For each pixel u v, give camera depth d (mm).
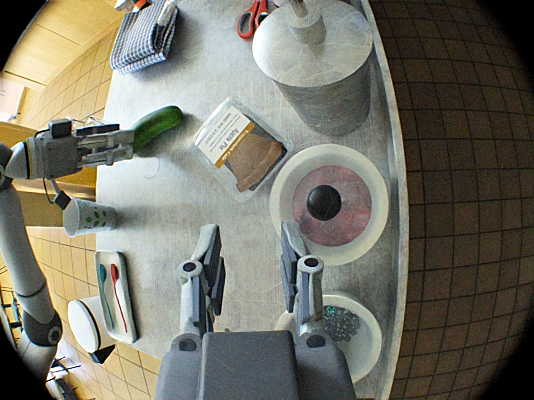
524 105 855
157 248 454
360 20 195
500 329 838
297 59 212
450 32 1029
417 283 1062
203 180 427
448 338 960
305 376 85
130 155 399
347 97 247
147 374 1590
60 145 274
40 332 282
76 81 2266
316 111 277
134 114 506
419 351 1009
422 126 1101
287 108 387
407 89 1132
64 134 291
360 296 331
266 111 398
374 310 322
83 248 1911
